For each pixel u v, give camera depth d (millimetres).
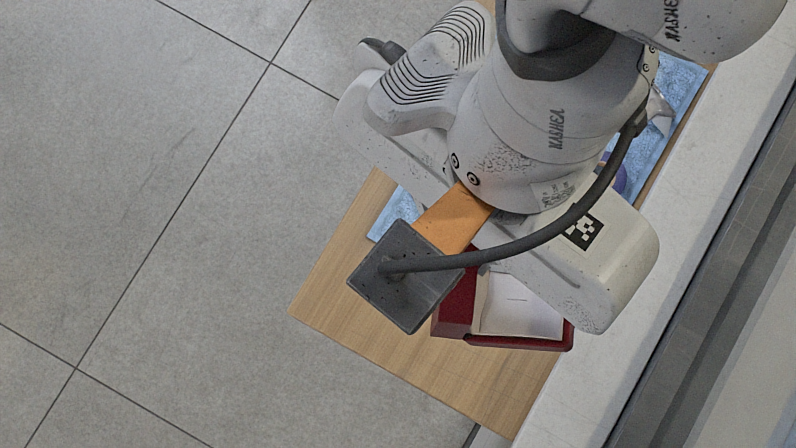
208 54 1758
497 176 491
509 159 477
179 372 1654
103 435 1633
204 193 1712
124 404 1643
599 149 473
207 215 1705
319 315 978
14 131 1725
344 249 991
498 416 963
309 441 1638
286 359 1662
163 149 1725
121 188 1710
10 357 1653
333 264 988
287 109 1742
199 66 1754
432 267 444
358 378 1658
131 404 1643
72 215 1700
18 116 1730
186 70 1752
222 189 1713
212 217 1704
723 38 361
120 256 1688
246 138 1731
